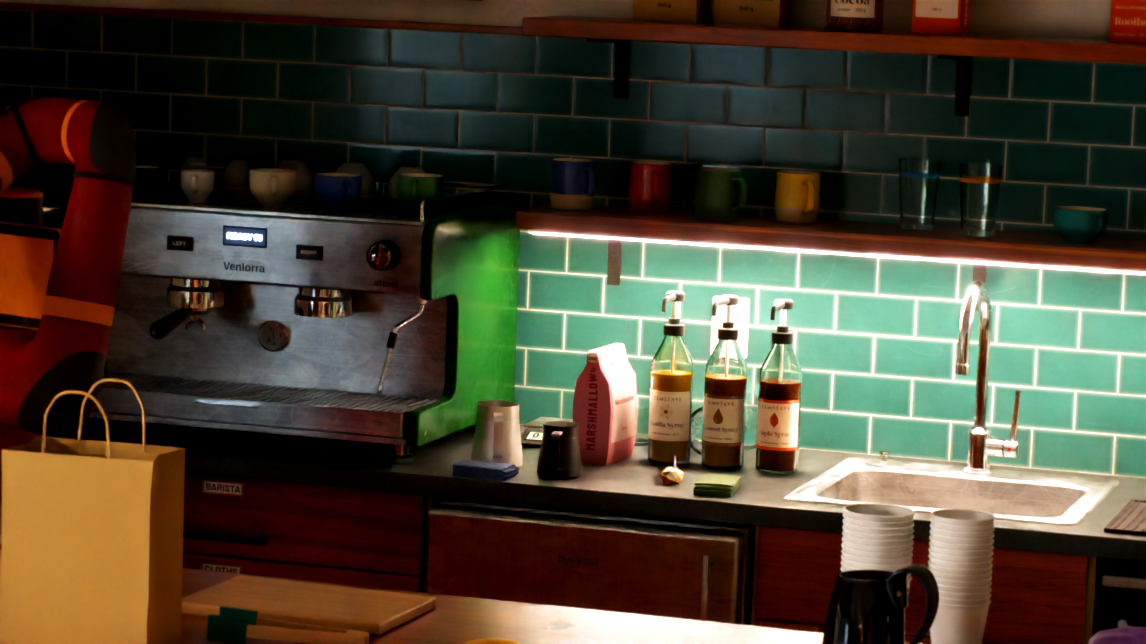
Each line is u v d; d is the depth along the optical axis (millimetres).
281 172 5961
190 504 5910
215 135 6462
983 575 4256
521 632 4417
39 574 4180
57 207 6337
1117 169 5931
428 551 5733
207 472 5860
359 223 5829
